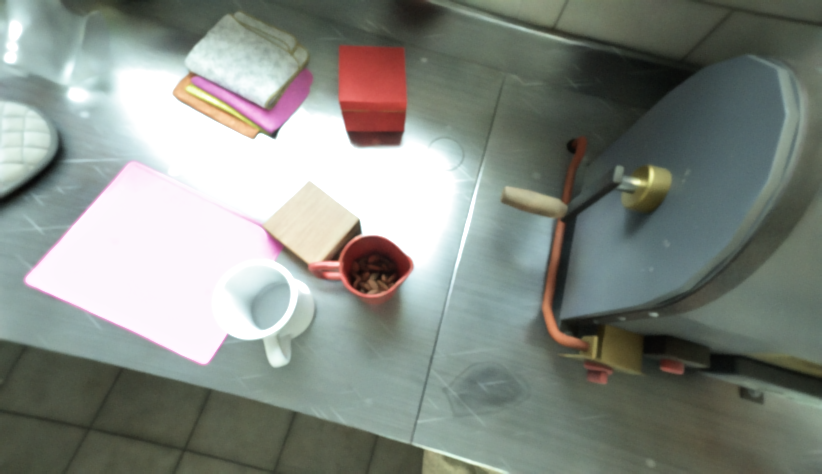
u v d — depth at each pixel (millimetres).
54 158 561
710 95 358
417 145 615
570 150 630
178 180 567
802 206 272
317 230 527
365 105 550
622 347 462
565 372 537
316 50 647
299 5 656
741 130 309
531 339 545
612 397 533
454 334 538
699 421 534
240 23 620
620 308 392
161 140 581
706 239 307
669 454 520
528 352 540
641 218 402
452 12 586
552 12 560
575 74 632
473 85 654
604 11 542
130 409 1266
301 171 586
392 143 612
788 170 271
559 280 572
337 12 646
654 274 355
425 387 517
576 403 527
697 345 436
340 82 549
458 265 566
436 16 599
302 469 1255
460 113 637
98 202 547
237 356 508
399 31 645
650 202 379
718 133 332
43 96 584
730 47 551
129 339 505
